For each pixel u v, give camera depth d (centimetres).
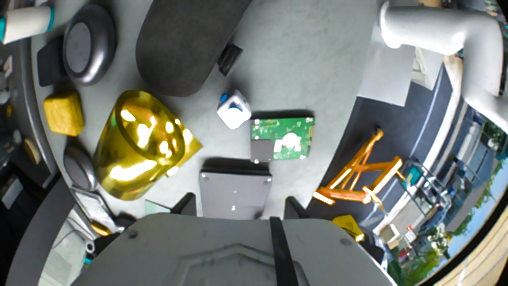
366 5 14.1
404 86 31.8
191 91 16.2
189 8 11.3
